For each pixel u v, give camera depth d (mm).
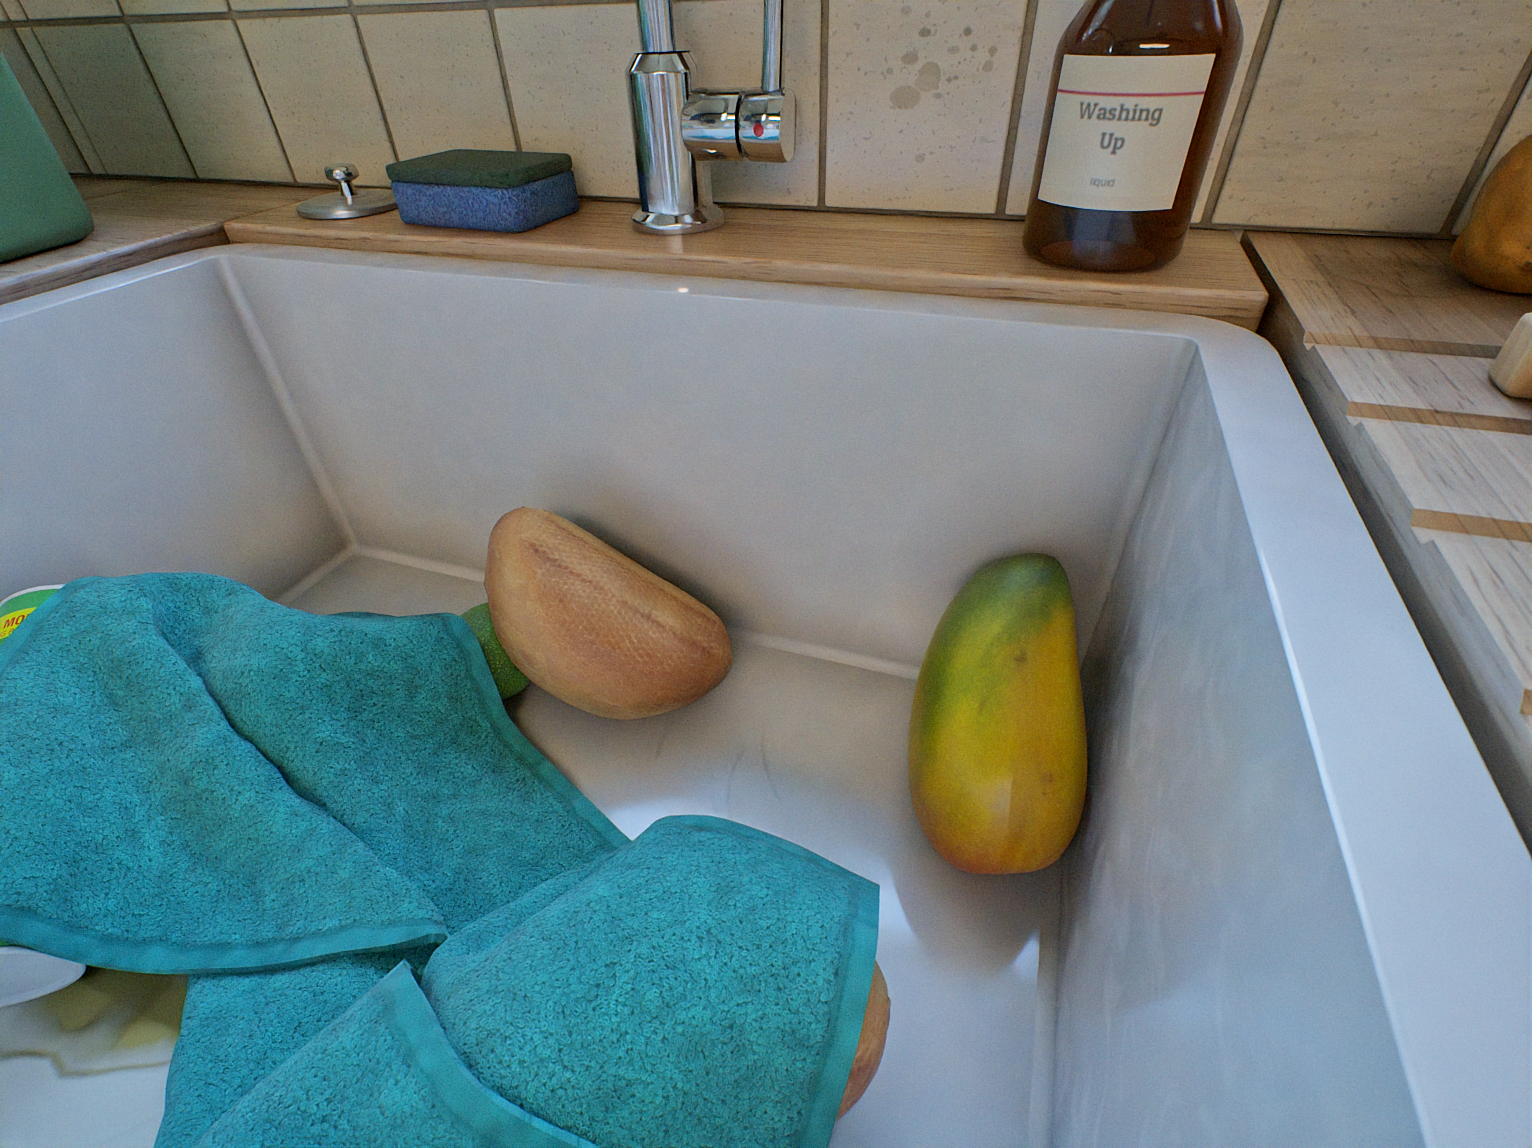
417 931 307
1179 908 186
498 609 382
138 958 299
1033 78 369
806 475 397
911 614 428
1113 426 327
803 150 424
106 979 316
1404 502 182
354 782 357
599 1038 217
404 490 518
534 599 373
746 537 437
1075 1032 259
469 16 443
